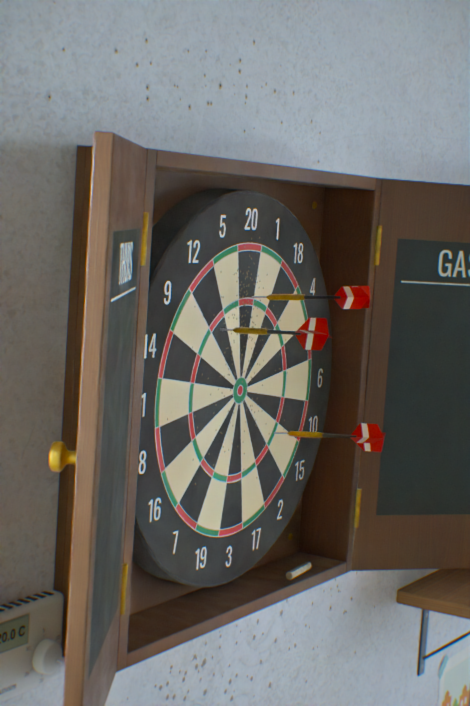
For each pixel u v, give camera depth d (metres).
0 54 1.194
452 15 2.027
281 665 1.789
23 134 1.232
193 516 1.462
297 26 1.635
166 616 1.449
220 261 1.451
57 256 1.294
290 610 1.794
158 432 1.386
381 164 1.877
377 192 1.683
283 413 1.610
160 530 1.410
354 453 1.714
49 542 1.333
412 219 1.710
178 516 1.436
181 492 1.436
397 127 1.907
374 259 1.697
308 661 1.857
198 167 1.332
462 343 1.754
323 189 1.714
